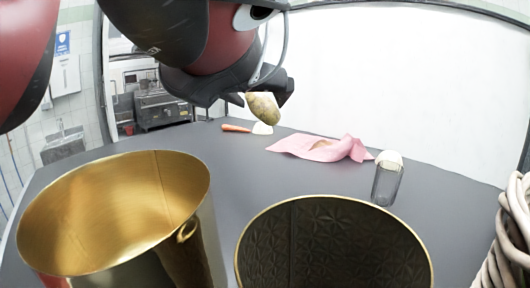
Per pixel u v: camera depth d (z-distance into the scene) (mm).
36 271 54
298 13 865
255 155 745
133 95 4592
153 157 237
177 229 110
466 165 589
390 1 572
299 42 924
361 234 211
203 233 140
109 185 221
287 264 238
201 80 164
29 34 63
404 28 595
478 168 548
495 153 487
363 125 858
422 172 628
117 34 4688
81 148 1085
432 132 664
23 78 75
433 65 577
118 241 242
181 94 167
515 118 390
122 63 6749
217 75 165
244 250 166
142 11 67
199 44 106
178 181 246
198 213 132
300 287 262
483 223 343
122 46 3831
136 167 236
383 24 645
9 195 721
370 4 642
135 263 87
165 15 75
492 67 405
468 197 460
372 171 634
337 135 972
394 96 731
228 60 149
